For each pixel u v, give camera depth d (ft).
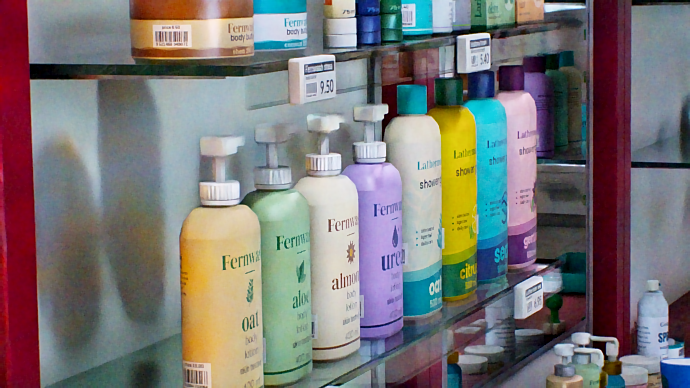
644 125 11.079
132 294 5.582
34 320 4.858
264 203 5.033
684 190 12.079
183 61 4.685
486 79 6.604
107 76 4.848
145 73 4.696
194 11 4.664
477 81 6.604
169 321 5.799
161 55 4.690
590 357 8.380
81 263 5.310
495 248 6.630
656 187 11.398
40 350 5.130
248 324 4.816
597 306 10.185
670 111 11.657
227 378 4.760
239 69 4.601
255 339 4.857
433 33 6.096
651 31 11.153
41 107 5.092
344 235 5.387
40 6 5.069
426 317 6.027
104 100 5.394
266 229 5.017
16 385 4.792
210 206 4.787
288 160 6.552
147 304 5.668
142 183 5.614
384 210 5.664
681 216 12.028
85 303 5.338
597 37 10.008
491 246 6.611
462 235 6.304
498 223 6.642
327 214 5.328
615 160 10.053
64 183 5.212
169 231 5.778
